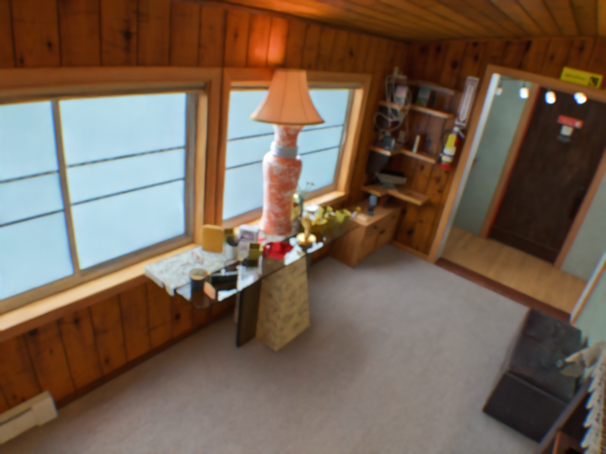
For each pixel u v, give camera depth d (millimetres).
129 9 1606
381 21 2610
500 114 4573
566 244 4466
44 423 1979
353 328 3137
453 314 3485
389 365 2811
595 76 2887
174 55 1874
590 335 2680
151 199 2273
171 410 2219
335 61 2939
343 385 2587
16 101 1417
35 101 1475
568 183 4376
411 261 4276
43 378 1944
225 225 2819
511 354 2479
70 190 1855
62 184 1773
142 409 2189
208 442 2073
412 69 3846
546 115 4332
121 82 1715
